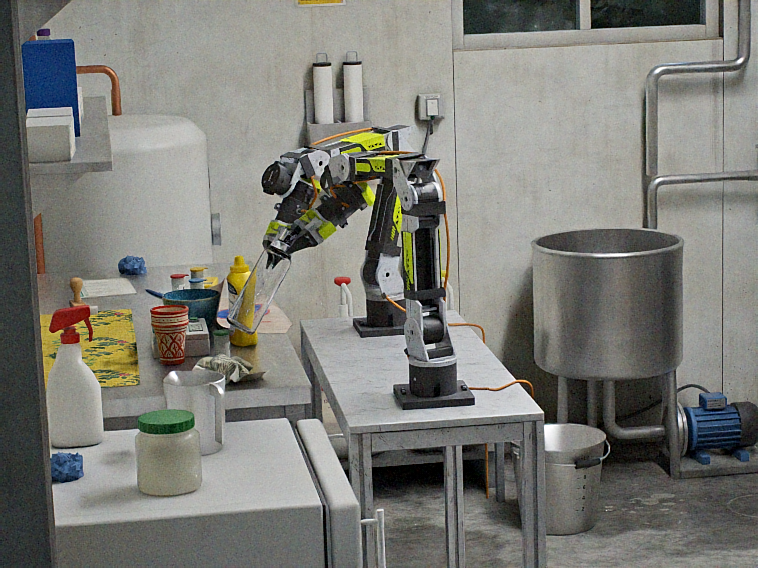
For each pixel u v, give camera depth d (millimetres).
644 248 6065
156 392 3676
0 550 1720
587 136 6118
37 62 3936
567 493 5424
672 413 5904
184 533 3093
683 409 6061
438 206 3605
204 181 5211
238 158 5958
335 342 4178
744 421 6001
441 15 5967
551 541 5421
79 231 5064
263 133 5955
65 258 5105
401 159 3671
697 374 6338
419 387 3637
